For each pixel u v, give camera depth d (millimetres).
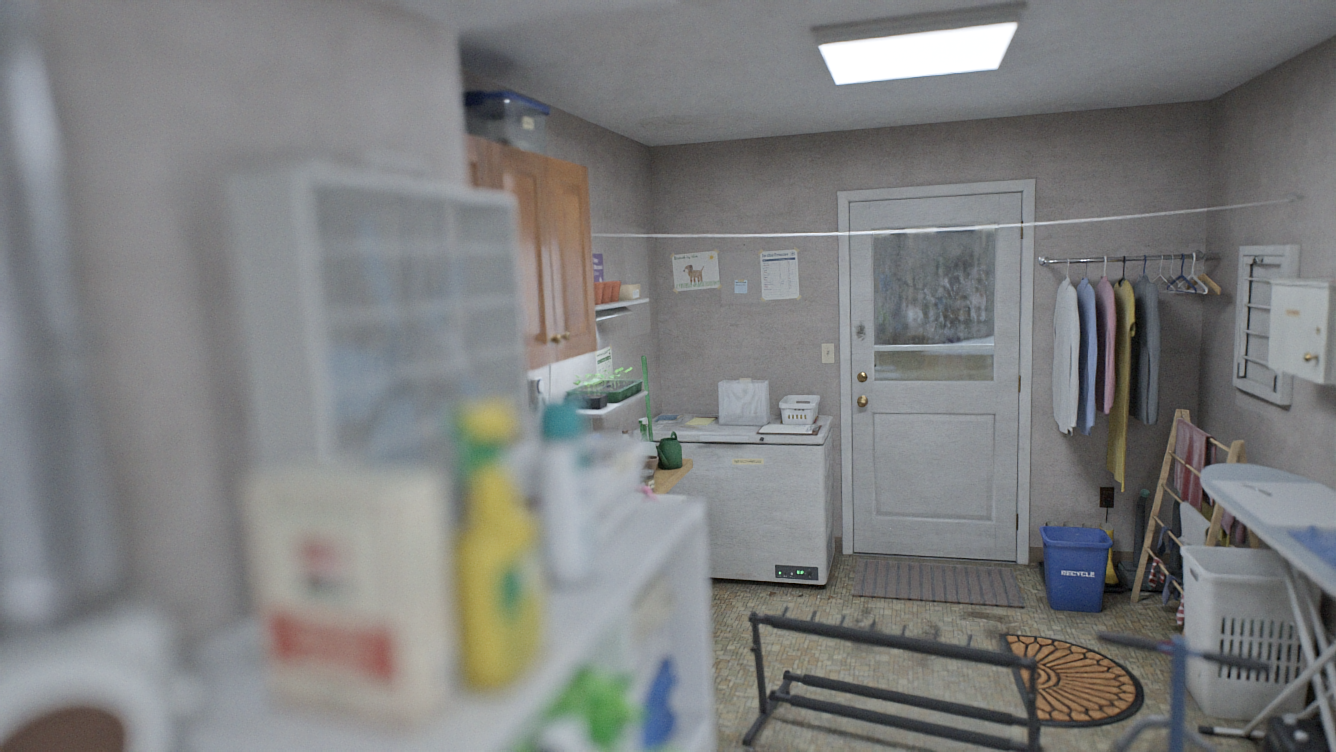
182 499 916
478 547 773
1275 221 3315
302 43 1098
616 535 1248
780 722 3093
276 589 758
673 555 1431
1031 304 4353
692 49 2681
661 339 4961
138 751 615
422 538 729
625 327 4389
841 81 3003
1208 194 4065
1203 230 4101
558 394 3557
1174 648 1927
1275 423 3319
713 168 4726
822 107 3796
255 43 1019
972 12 2351
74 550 632
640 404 4628
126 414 851
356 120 1204
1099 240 4235
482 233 1409
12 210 593
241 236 937
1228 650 2952
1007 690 3252
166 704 666
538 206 2650
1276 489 2756
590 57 2729
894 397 4633
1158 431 4288
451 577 780
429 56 1386
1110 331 3798
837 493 4801
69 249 794
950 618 3917
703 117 3926
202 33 943
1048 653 3513
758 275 4744
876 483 4745
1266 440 3404
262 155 1030
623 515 1297
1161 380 4250
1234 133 3735
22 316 602
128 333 853
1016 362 4430
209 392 951
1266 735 2586
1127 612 3903
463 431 748
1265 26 2690
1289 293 2796
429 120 1386
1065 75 3319
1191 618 3123
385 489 701
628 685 1008
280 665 771
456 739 717
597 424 3996
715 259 4799
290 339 939
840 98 3601
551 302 2742
